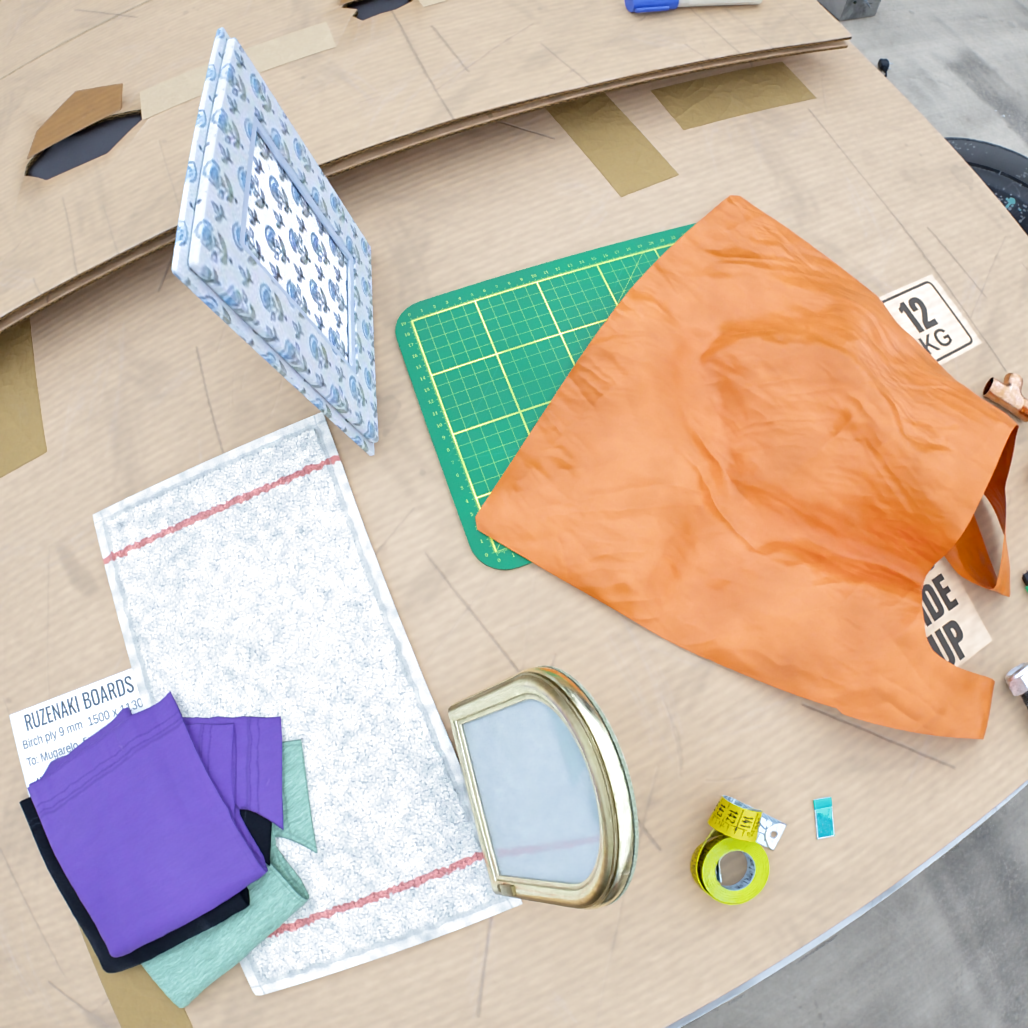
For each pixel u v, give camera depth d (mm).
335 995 425
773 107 641
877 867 451
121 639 489
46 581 499
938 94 1874
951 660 493
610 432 517
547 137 620
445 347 553
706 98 640
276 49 591
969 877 1264
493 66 580
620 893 327
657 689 487
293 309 407
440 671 489
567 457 517
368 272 556
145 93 578
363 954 430
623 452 512
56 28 626
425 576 506
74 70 597
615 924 443
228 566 502
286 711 475
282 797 456
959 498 454
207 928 416
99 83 588
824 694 467
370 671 484
